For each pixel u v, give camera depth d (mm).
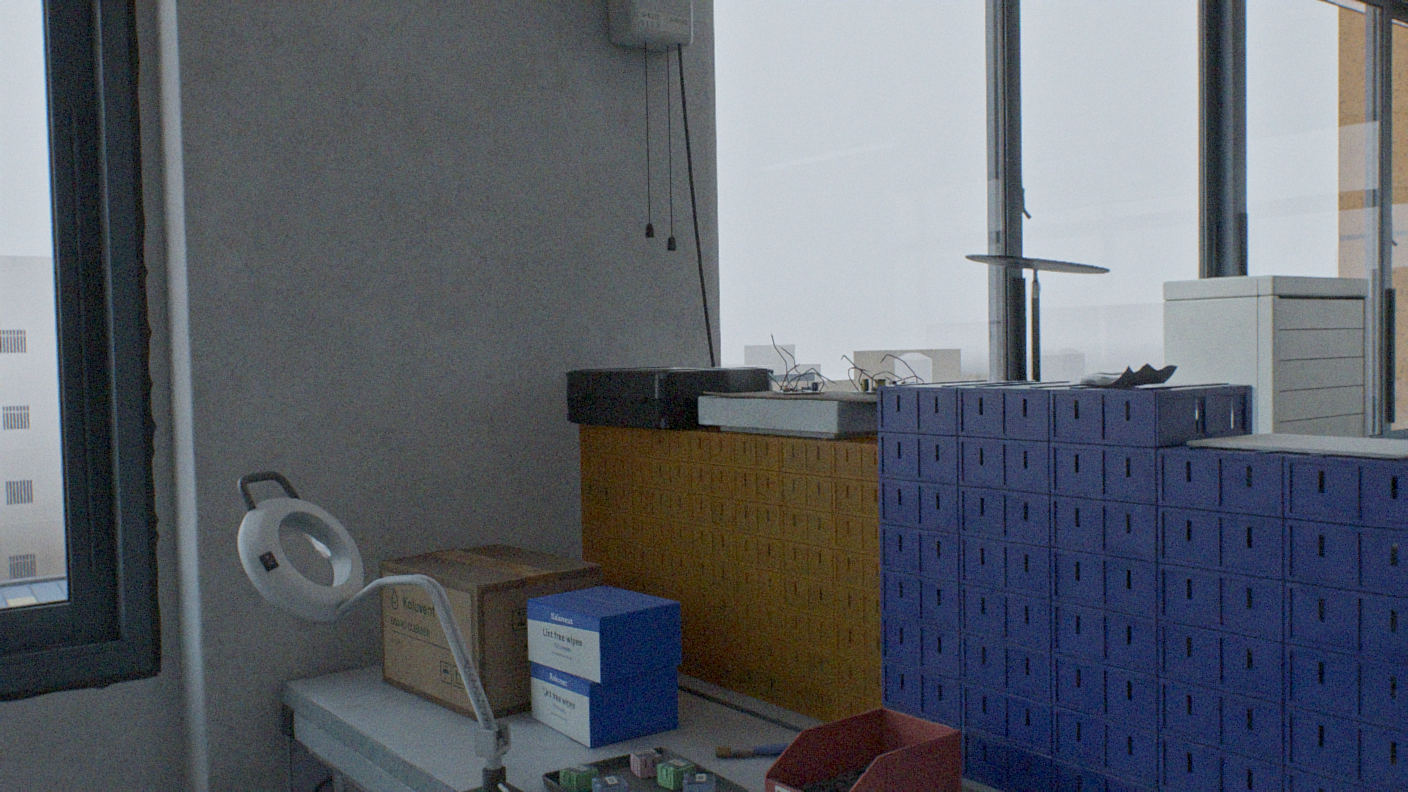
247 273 1681
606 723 1395
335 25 1748
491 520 1916
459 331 1876
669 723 1444
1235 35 3420
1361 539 950
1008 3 2837
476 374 1895
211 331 1653
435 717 1517
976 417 1250
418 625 1593
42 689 1636
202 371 1647
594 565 1602
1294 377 3005
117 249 1683
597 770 1251
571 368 1999
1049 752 1192
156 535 1719
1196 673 1066
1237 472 1028
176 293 1673
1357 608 952
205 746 1661
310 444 1739
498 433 1920
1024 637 1213
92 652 1676
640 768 1274
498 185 1911
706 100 2156
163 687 1729
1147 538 1099
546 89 1960
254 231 1685
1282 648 1002
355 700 1598
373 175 1787
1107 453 1128
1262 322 2955
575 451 2007
